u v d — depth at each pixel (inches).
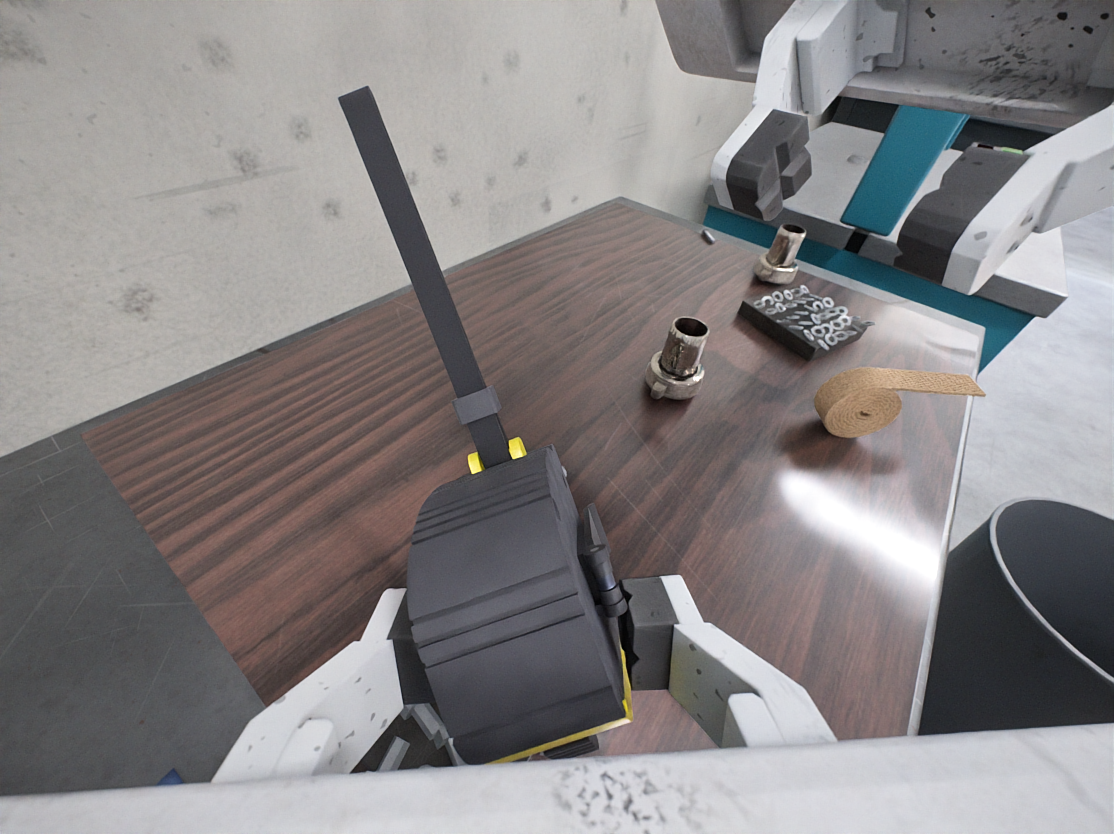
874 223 28.25
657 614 3.68
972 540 29.18
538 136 21.89
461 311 18.38
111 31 10.11
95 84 10.31
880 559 11.87
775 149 4.06
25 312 11.25
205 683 8.73
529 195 23.46
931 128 24.50
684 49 5.94
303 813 2.06
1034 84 3.83
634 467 13.37
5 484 11.32
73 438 12.47
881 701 9.47
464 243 21.58
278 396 14.17
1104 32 3.33
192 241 13.20
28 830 2.01
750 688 3.00
